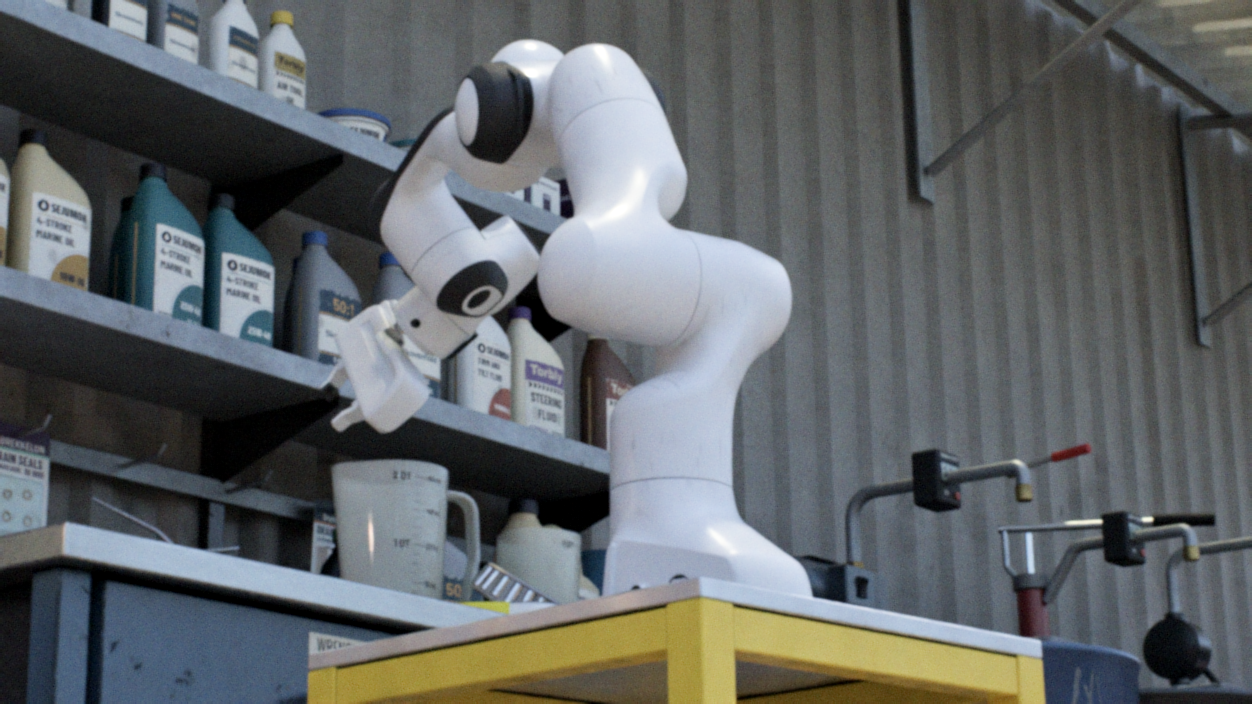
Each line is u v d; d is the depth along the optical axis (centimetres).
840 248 491.2
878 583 420.5
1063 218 574.5
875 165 509.5
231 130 323.5
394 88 385.7
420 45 390.0
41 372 309.8
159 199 307.1
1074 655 381.7
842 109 502.6
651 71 447.1
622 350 423.2
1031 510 537.8
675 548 209.9
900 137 516.1
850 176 498.5
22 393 310.7
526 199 371.3
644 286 217.5
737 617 187.1
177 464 330.6
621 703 237.0
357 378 292.5
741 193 460.3
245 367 305.0
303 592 250.2
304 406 325.5
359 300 338.0
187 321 306.5
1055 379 559.9
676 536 210.7
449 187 344.7
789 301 227.2
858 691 224.4
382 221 283.4
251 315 317.5
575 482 372.5
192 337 298.4
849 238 494.6
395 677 207.2
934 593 495.8
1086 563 550.0
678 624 185.4
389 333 296.7
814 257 480.6
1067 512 552.1
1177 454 607.2
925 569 490.2
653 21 450.8
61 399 318.7
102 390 318.4
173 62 304.7
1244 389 650.1
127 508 324.4
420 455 354.7
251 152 331.3
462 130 245.9
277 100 318.9
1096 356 576.5
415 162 276.2
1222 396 636.9
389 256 344.1
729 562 206.4
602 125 231.1
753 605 188.5
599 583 371.3
